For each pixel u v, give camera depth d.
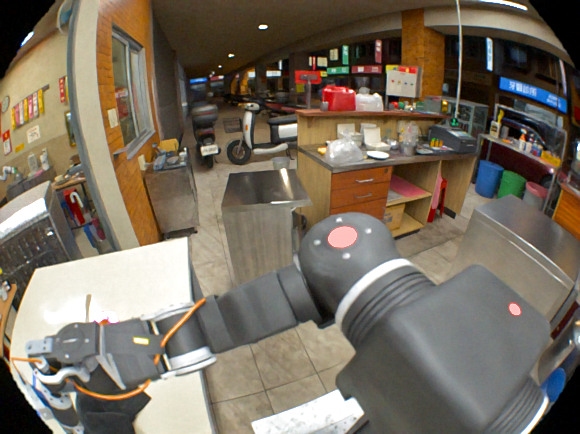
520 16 1.223
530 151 2.248
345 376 0.197
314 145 2.025
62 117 2.211
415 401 0.107
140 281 0.723
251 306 0.242
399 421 0.122
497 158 4.610
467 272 0.159
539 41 1.242
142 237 1.667
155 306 0.638
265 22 4.720
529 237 0.904
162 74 4.221
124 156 1.494
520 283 0.916
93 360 0.192
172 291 0.694
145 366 0.209
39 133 2.103
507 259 0.998
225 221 1.163
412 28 3.199
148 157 2.258
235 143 4.109
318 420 0.626
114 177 1.286
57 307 0.566
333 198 1.662
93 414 0.281
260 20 4.511
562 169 3.017
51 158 2.370
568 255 0.726
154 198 2.065
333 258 0.225
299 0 3.243
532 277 0.840
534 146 2.234
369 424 0.249
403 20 3.288
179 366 0.228
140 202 1.775
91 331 0.201
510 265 0.980
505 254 1.010
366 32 4.298
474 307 0.129
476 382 0.086
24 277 0.945
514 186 2.520
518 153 3.998
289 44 8.009
